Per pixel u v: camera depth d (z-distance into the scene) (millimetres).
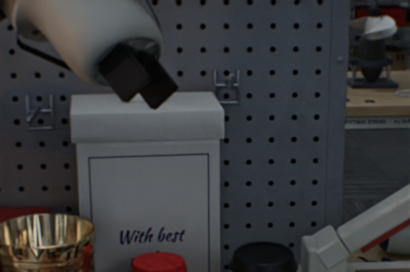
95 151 898
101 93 1026
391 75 3040
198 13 1010
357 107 2586
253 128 1055
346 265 1008
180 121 898
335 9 1024
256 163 1068
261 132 1058
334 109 1058
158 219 928
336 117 1061
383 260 2915
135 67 512
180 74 1054
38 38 562
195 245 942
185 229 936
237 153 1062
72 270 820
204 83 1034
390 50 6776
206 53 1024
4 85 1013
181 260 885
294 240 1102
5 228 863
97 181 907
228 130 1053
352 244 956
